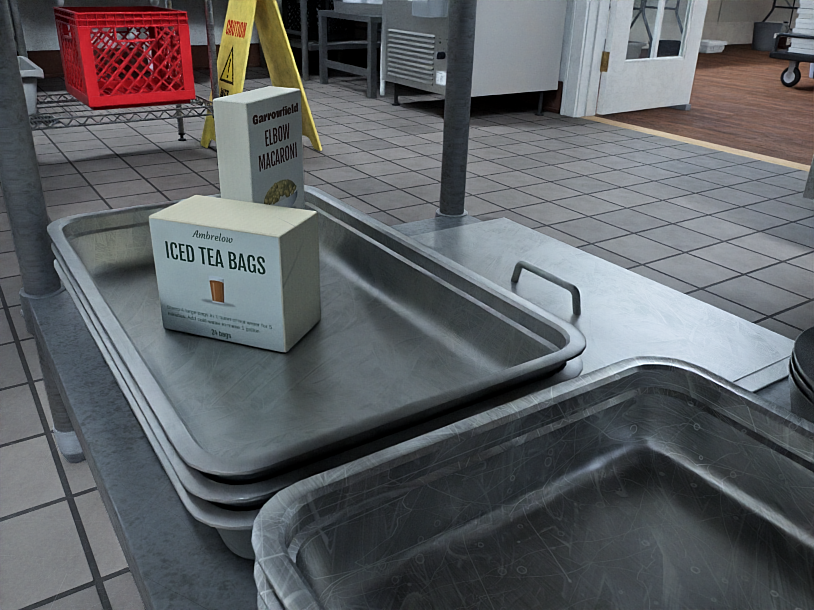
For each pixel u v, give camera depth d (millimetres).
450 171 1129
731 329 799
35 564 792
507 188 2225
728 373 709
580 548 412
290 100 769
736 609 375
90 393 658
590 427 464
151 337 673
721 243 1815
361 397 588
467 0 1023
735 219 1999
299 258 644
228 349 656
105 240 811
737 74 5070
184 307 668
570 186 2265
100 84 2433
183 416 556
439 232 1073
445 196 1150
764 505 436
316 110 3353
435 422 485
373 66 3640
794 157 2724
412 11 3166
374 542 382
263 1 2415
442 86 3100
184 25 2218
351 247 832
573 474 461
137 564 473
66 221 781
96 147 2579
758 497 439
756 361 733
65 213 1897
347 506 373
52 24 4011
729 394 456
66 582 771
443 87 3096
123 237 821
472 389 487
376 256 790
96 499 891
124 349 525
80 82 2194
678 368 482
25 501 884
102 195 2051
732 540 421
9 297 1417
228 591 454
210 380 606
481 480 418
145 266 829
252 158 724
